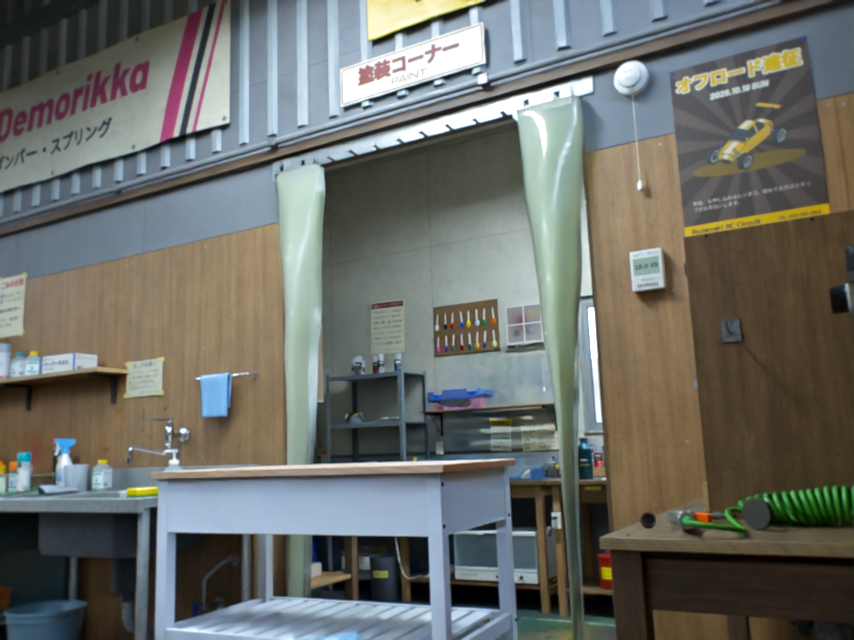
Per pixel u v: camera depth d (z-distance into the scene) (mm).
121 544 2469
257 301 2930
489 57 2555
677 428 2103
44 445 3459
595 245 2287
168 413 3092
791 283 1284
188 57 3251
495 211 5397
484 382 5269
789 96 2067
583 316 5024
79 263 3502
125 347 3272
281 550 2722
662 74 2252
